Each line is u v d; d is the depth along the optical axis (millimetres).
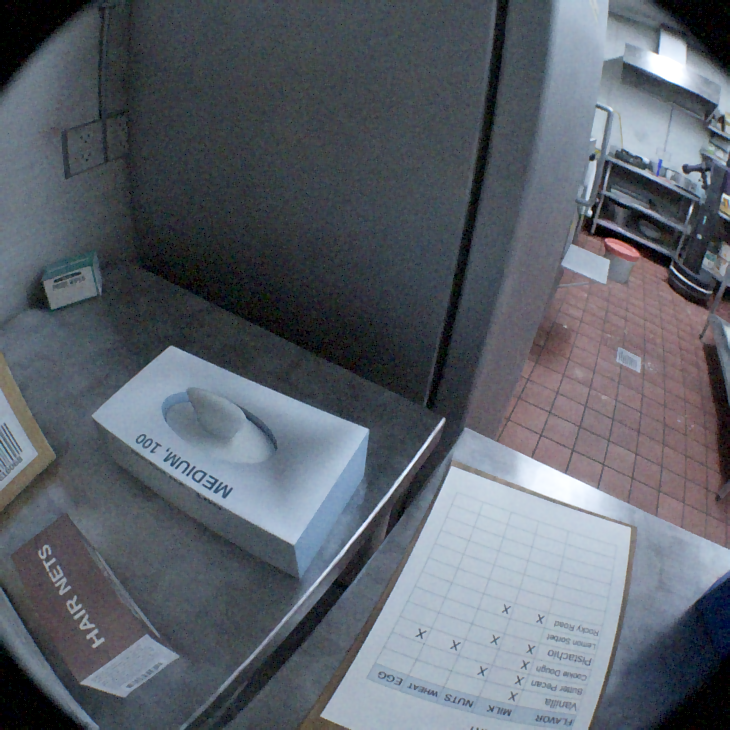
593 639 271
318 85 399
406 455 434
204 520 336
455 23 287
